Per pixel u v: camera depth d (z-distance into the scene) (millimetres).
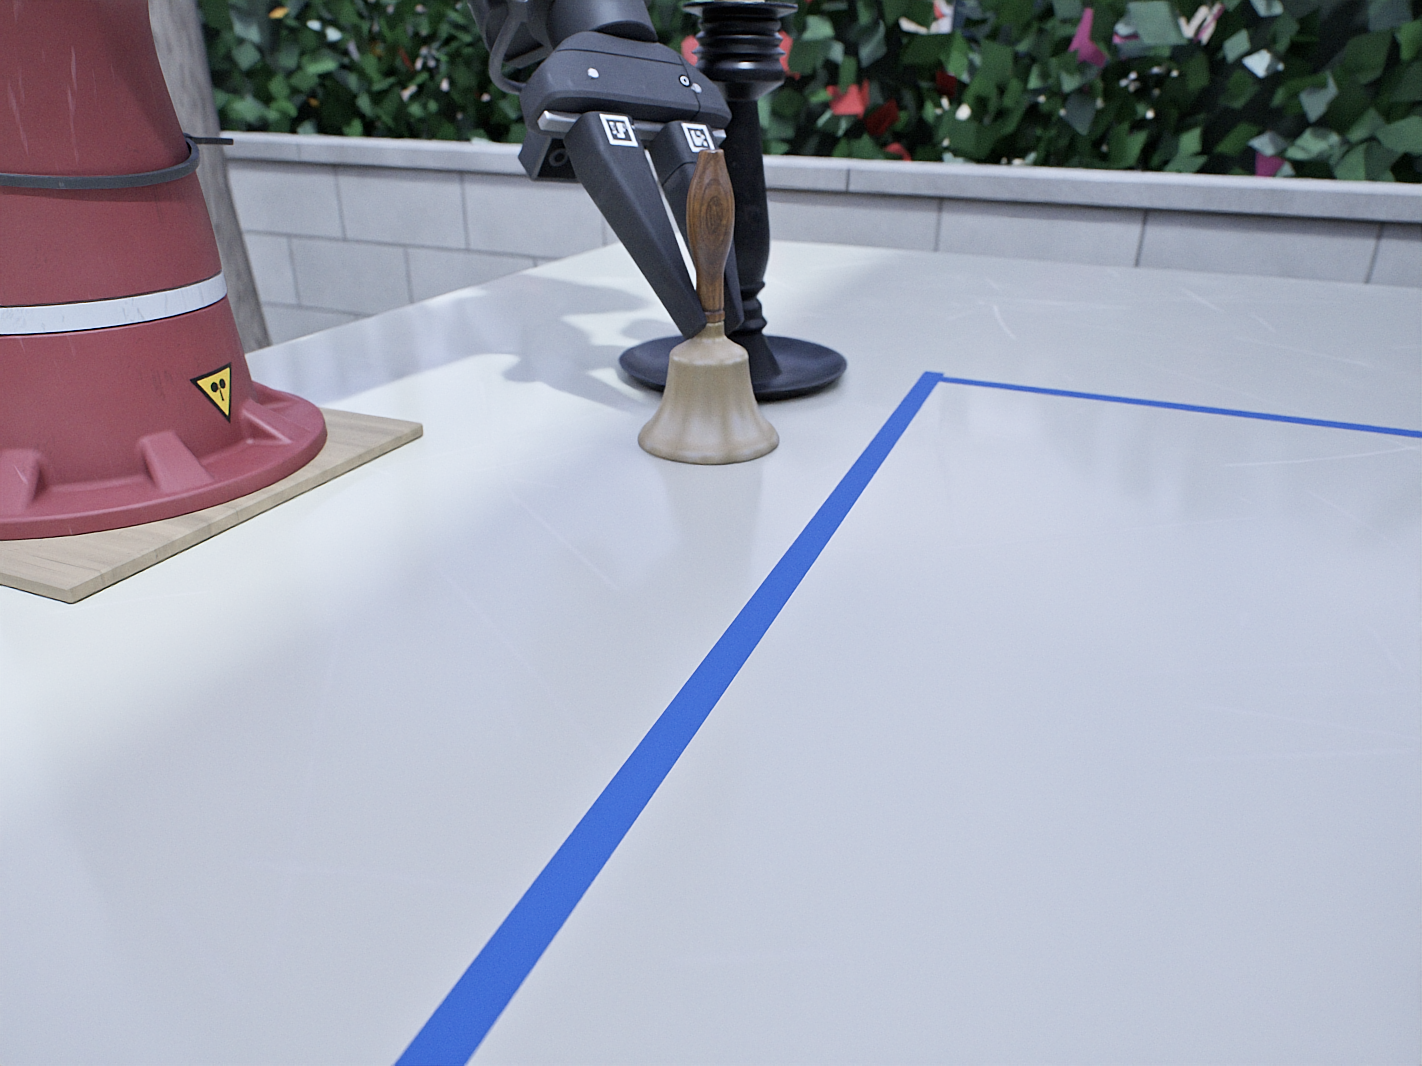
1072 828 285
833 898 260
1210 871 270
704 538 460
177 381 471
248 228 2816
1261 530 476
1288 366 750
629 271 1074
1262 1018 228
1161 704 342
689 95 579
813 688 349
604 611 397
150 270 450
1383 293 1015
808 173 2144
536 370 714
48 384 439
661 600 405
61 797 292
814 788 300
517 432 591
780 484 522
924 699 343
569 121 537
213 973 236
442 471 533
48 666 355
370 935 247
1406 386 705
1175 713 338
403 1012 227
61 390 441
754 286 673
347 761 309
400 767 306
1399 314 924
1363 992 235
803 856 274
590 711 334
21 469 441
